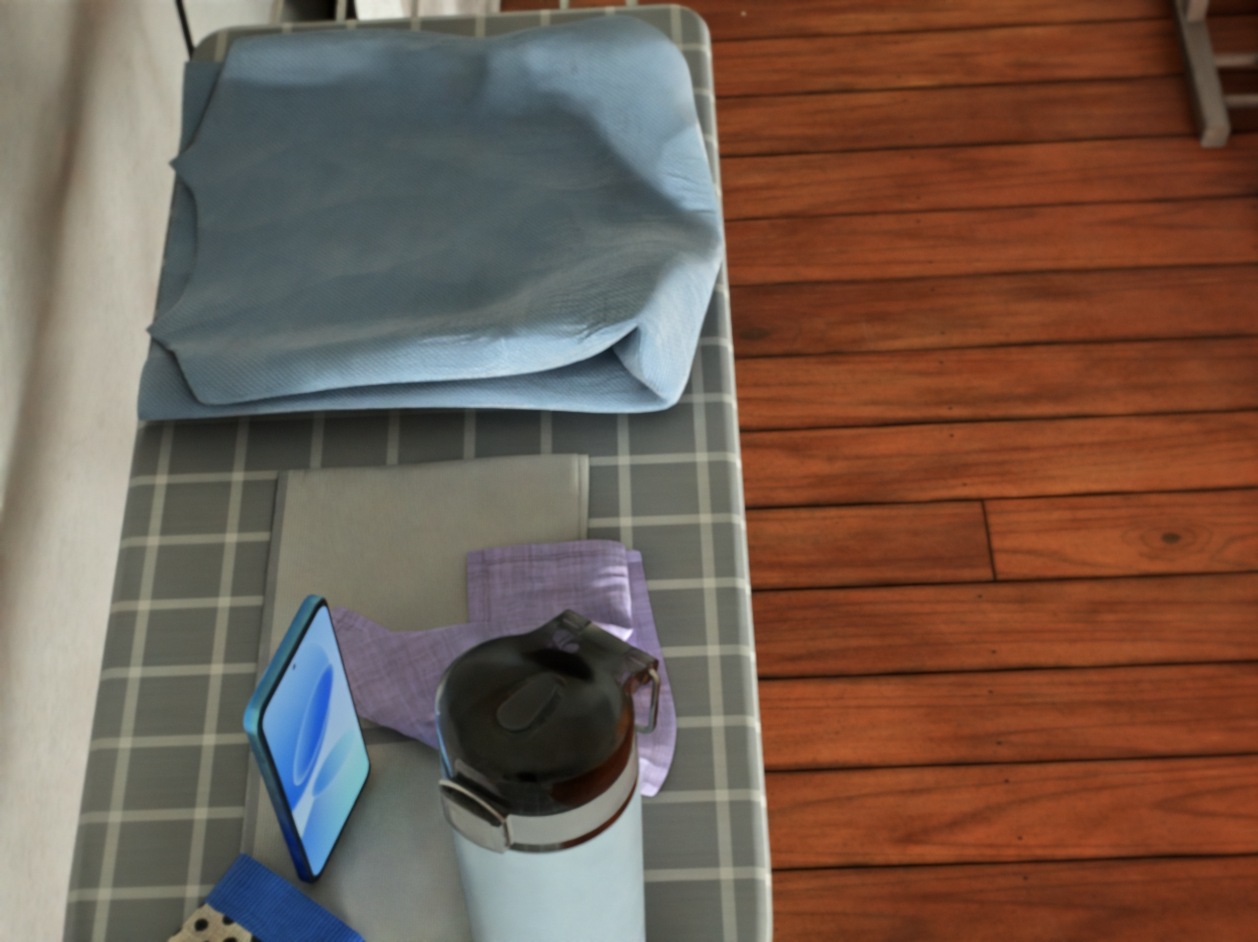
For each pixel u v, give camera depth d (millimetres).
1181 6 2640
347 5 2610
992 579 2178
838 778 2046
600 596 1101
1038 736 2062
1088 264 2433
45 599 1271
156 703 1090
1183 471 2246
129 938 1010
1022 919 1946
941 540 2210
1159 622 2133
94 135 1429
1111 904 1950
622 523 1143
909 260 2453
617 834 812
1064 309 2393
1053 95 2606
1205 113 2523
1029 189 2511
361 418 1198
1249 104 2542
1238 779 2020
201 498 1170
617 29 1290
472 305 1214
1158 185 2502
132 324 1515
